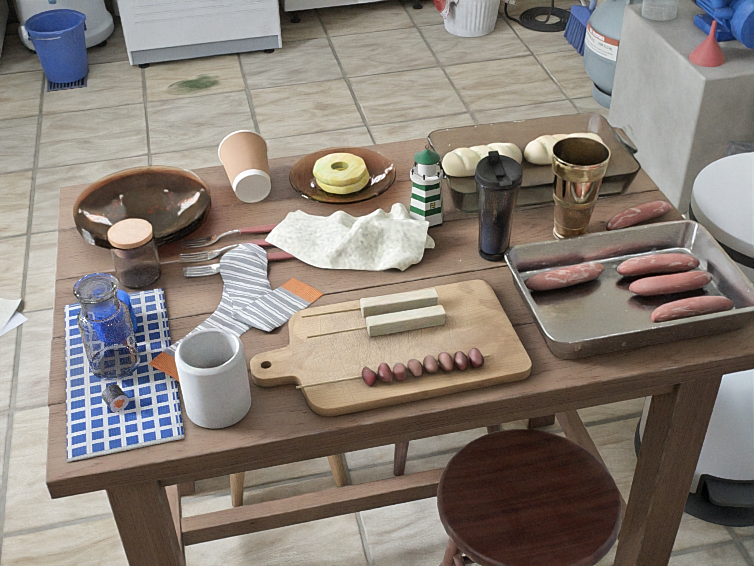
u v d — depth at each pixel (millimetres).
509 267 1437
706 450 1994
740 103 2714
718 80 2647
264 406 1291
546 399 1314
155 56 3731
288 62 3791
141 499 1328
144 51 3709
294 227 1569
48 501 2126
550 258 1495
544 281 1445
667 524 1670
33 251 2850
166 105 3536
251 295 1467
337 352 1345
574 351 1335
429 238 1554
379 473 2169
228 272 1509
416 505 2098
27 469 2199
